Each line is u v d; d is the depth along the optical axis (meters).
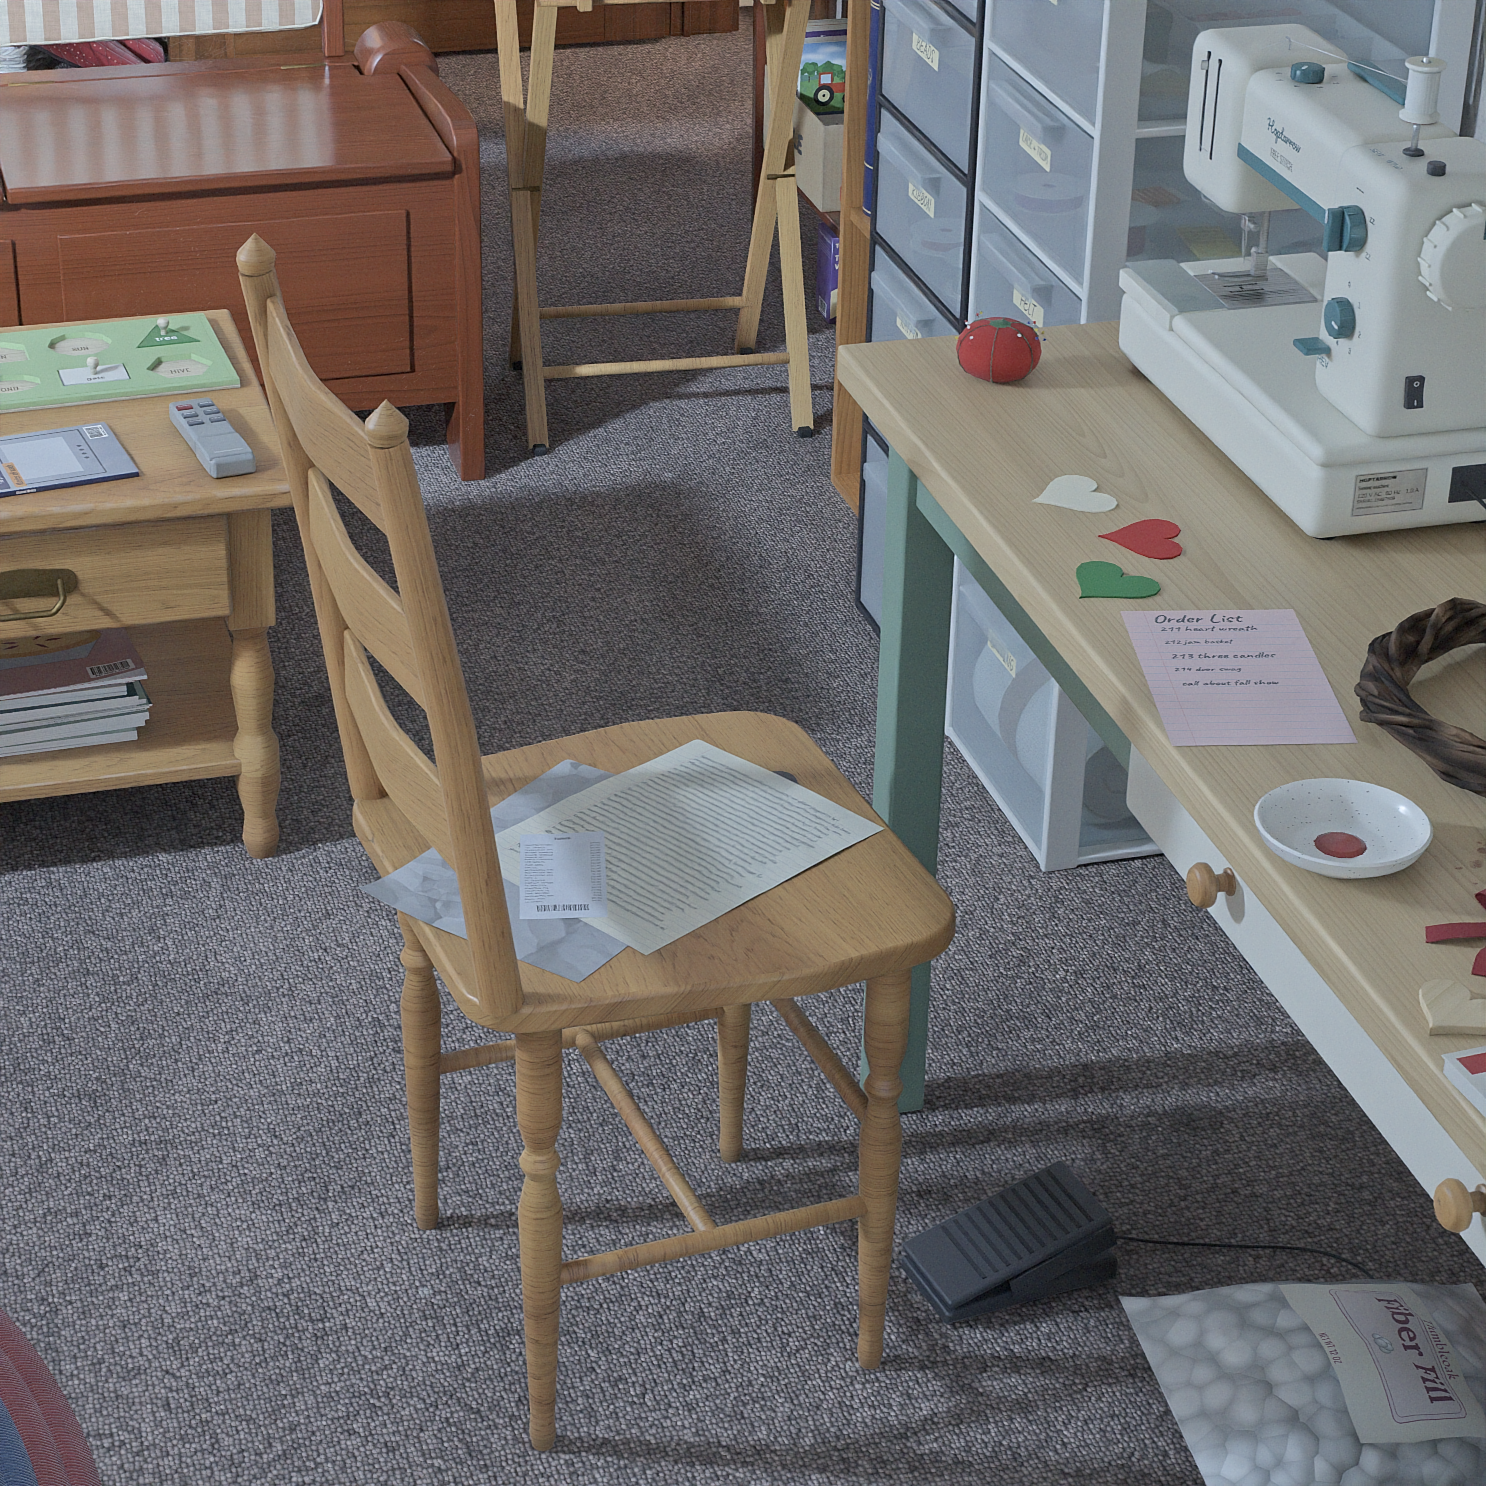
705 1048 3.256
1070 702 3.470
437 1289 2.916
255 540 3.369
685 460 4.504
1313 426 2.498
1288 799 2.133
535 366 4.507
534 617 4.077
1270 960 2.182
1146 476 2.619
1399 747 2.234
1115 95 3.157
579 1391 2.799
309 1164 3.074
